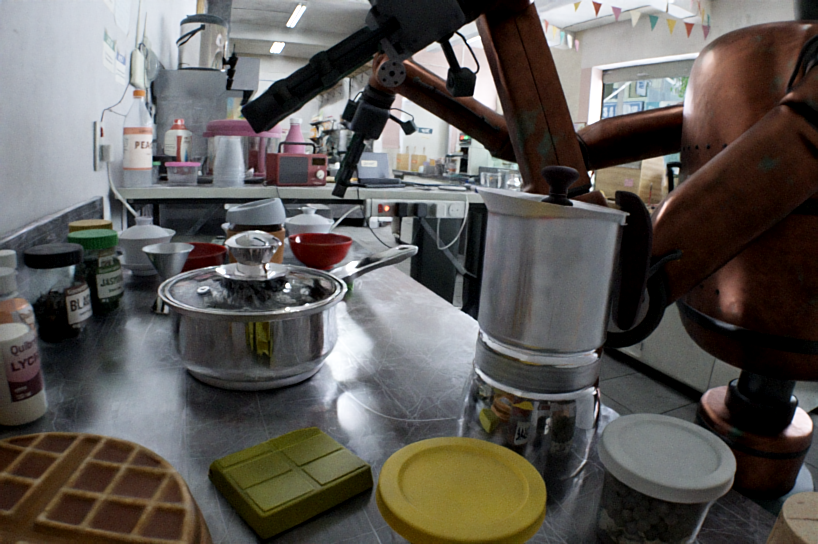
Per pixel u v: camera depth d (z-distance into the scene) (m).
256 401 0.381
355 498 0.277
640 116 0.837
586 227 0.270
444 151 8.784
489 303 0.309
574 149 0.472
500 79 0.474
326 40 7.828
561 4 3.487
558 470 0.298
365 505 0.271
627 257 0.311
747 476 0.634
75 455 0.225
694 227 0.431
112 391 0.363
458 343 0.544
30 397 0.291
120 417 0.328
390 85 0.783
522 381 0.296
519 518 0.185
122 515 0.188
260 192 1.292
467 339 0.558
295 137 1.503
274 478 0.263
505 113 0.496
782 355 0.528
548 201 0.304
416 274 2.174
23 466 0.203
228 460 0.273
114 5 1.021
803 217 0.479
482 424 0.311
